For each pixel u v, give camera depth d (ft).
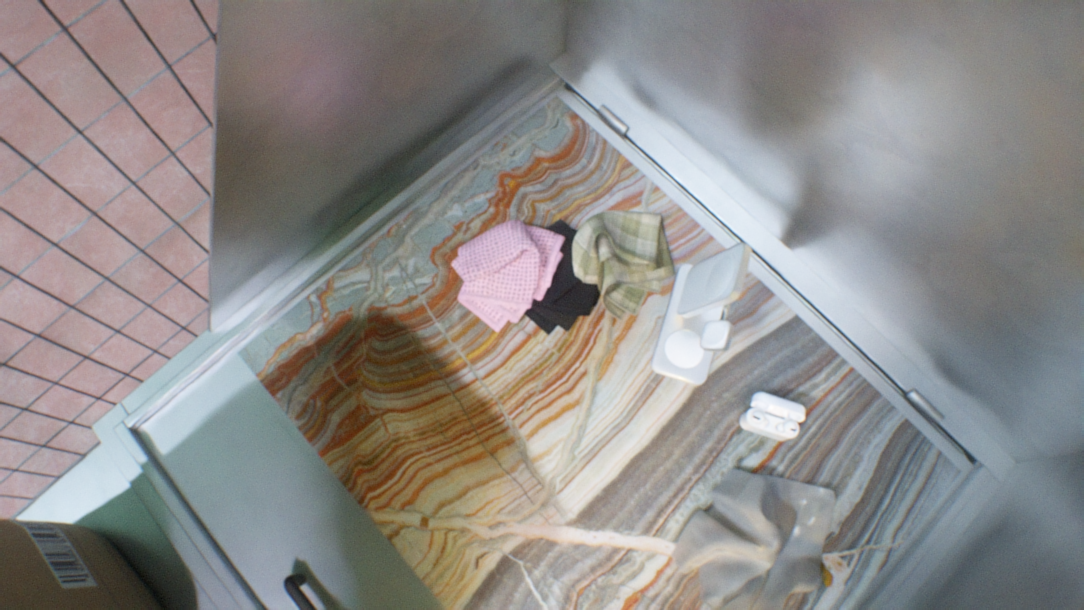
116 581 2.315
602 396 2.698
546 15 2.891
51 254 6.291
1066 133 1.601
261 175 2.326
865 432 2.649
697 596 2.459
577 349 2.759
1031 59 1.551
